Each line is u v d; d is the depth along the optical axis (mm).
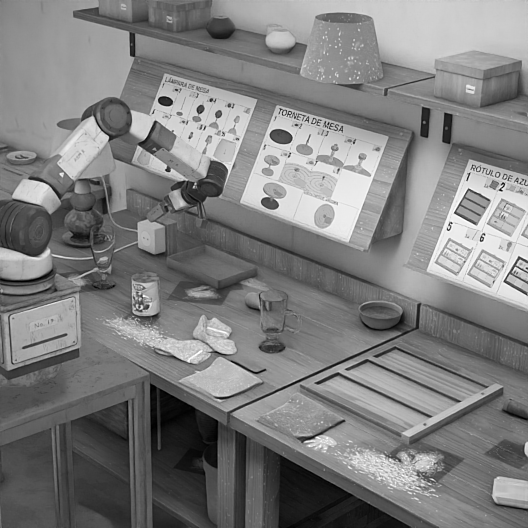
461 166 3065
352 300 3499
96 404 2910
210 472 3262
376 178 3227
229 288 3573
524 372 3107
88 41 4145
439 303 3290
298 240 3634
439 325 3280
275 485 2969
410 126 3207
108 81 4120
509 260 2921
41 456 4211
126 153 3877
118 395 2946
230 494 3038
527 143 2953
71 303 2874
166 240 3770
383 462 2698
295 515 3379
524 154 2967
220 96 3662
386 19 3174
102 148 2951
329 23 2980
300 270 3628
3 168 4416
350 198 3267
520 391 3013
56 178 2864
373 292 3430
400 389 2992
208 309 3435
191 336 3272
